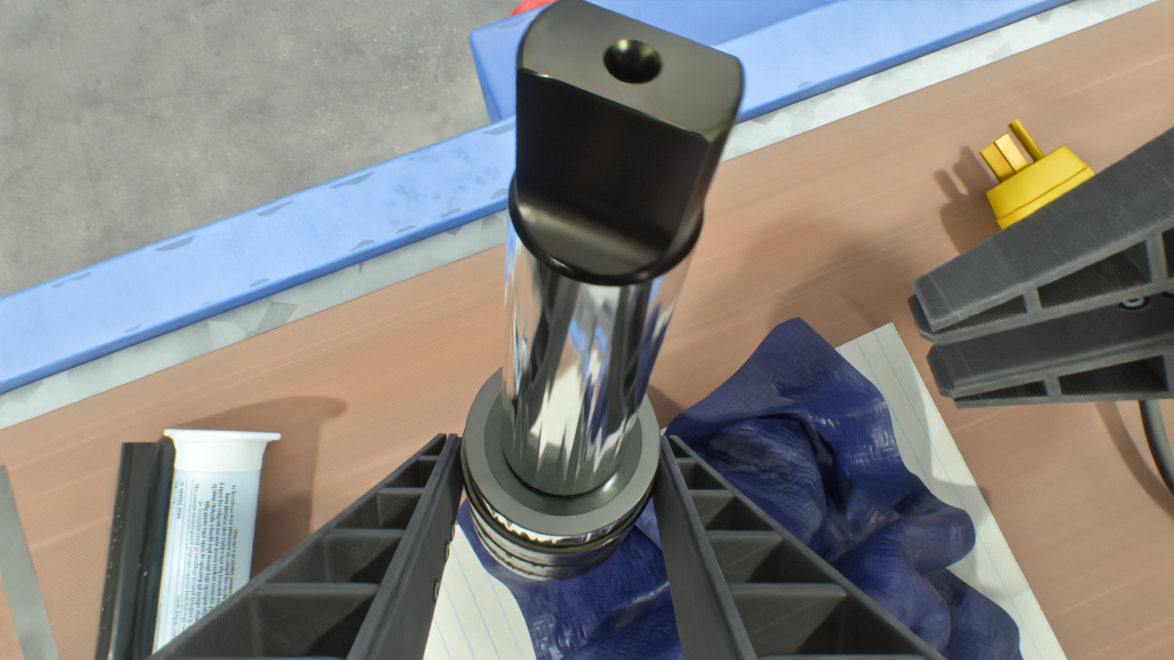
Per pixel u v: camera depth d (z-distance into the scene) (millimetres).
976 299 112
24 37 1160
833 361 269
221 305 306
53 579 289
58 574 289
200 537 264
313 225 310
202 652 87
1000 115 333
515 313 83
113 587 268
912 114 331
